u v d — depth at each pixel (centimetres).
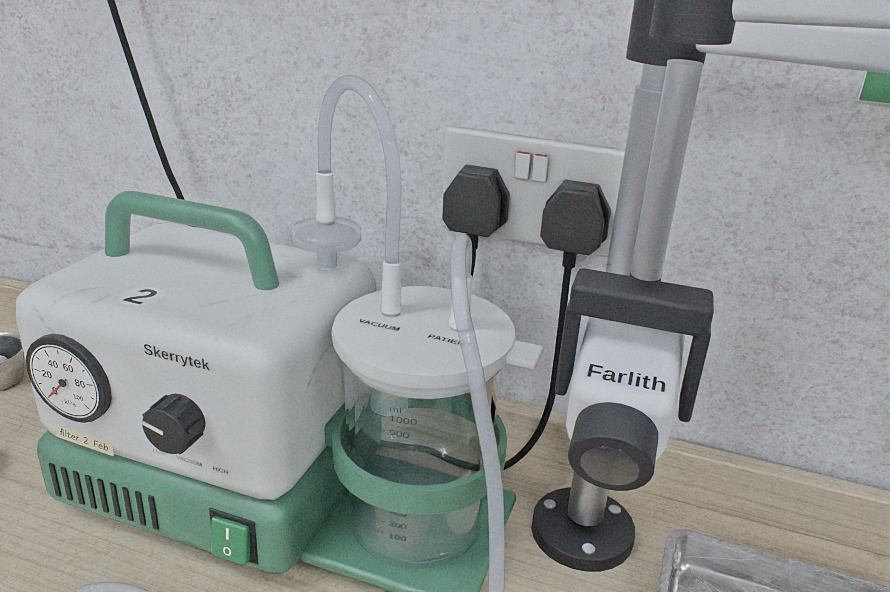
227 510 50.0
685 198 55.4
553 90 55.4
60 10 67.5
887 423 57.1
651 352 35.0
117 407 49.8
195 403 46.9
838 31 37.1
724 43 28.5
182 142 68.9
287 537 50.0
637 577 55.0
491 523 56.2
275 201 68.1
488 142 57.8
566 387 36.8
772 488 59.1
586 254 56.1
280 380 45.4
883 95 48.2
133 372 47.8
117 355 47.7
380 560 52.4
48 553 54.3
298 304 49.4
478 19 55.2
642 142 43.7
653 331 36.0
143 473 52.1
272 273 50.9
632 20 41.7
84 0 66.2
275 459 47.7
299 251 57.1
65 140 73.6
